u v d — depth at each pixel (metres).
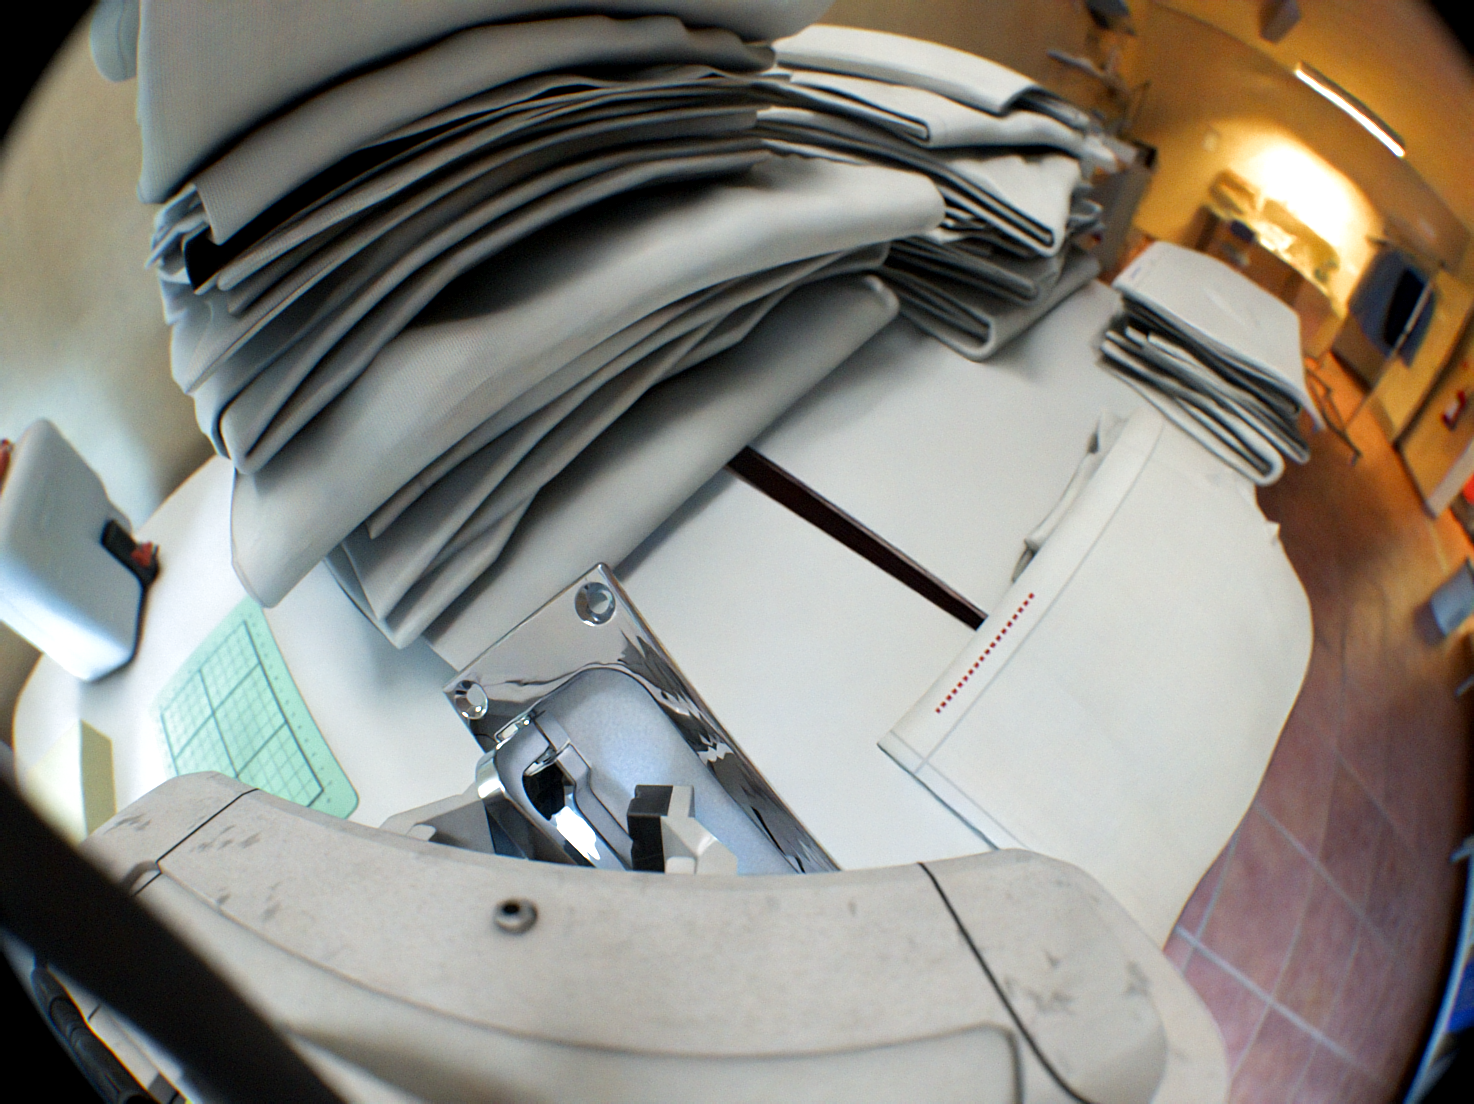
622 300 0.194
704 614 0.270
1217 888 0.740
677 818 0.109
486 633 0.208
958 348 0.445
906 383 0.409
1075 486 0.271
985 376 0.431
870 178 0.306
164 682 0.189
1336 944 0.533
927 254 0.452
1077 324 0.540
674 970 0.056
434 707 0.223
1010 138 0.323
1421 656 1.134
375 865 0.065
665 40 0.167
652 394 0.293
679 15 0.171
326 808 0.179
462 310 0.187
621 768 0.139
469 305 0.190
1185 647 0.210
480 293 0.196
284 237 0.094
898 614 0.279
